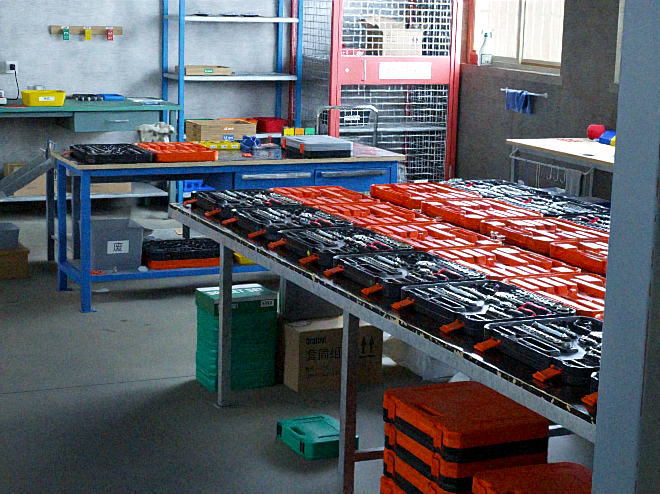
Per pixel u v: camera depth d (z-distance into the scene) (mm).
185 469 4689
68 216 9584
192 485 4542
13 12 9534
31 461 4723
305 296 5748
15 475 4586
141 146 7160
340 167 7291
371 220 5090
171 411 5315
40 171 7566
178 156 6886
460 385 4204
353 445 4334
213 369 5568
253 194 5673
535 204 5606
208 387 5598
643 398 713
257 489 4523
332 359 5646
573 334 3474
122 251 7103
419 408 4011
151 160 6841
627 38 708
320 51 10539
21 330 6464
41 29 9634
